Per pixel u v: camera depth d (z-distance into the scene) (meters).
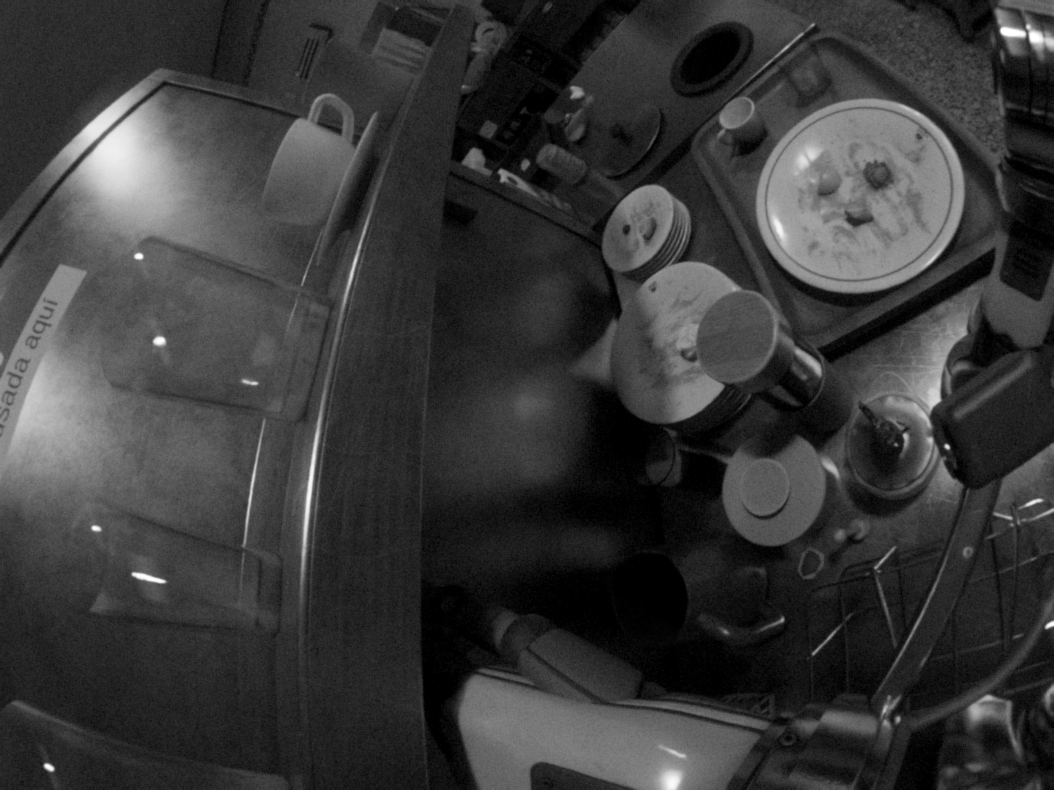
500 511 0.402
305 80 2.633
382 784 0.060
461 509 0.380
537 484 0.442
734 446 0.451
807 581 0.324
